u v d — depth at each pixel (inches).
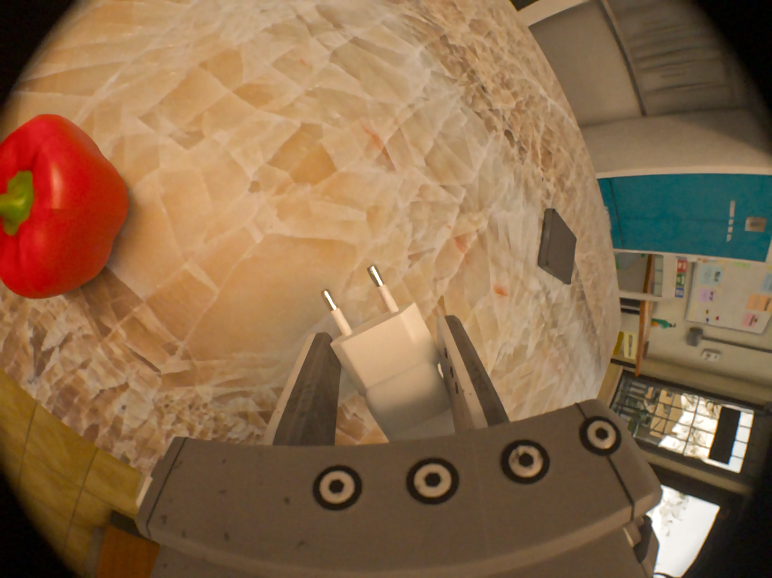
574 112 28.00
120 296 4.54
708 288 35.57
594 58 19.81
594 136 25.56
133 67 3.58
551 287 14.54
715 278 32.68
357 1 6.31
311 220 6.93
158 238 4.94
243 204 5.95
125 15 2.81
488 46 9.91
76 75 2.65
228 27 4.62
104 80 3.22
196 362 5.71
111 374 4.45
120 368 4.60
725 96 9.97
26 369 2.89
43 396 3.17
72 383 3.77
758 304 24.31
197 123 4.95
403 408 3.42
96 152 2.65
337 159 7.05
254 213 6.13
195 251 5.48
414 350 3.66
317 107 6.49
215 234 5.69
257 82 5.50
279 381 6.94
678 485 39.64
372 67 7.11
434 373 3.48
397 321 3.60
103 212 2.98
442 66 8.55
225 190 5.66
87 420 3.96
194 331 5.64
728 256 14.42
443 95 8.73
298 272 6.93
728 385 39.75
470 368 2.83
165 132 4.57
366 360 3.68
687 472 37.29
